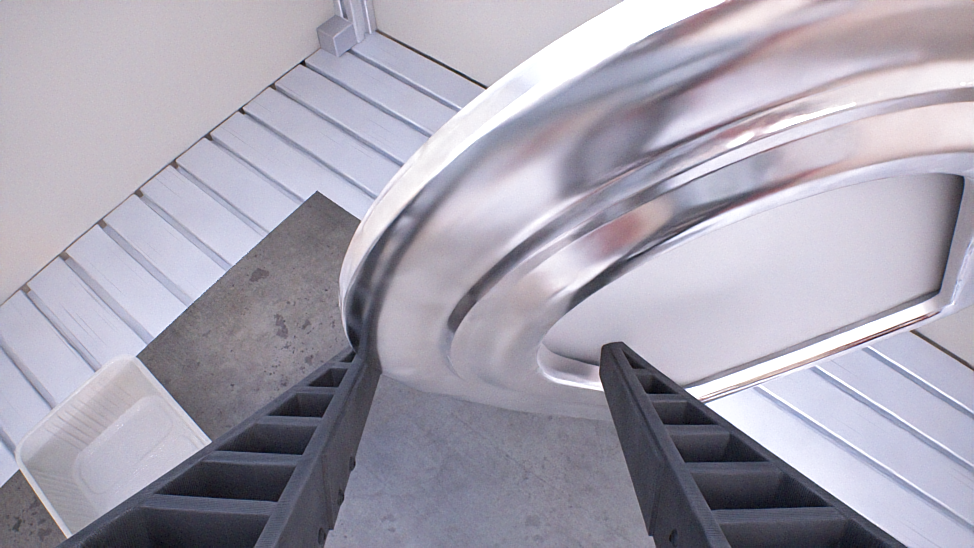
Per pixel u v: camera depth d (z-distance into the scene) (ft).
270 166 2.492
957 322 1.970
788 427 1.948
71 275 2.231
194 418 1.957
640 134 0.238
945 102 0.245
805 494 0.319
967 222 0.403
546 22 2.233
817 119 0.239
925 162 0.269
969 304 0.612
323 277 2.225
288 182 2.450
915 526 1.779
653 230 0.280
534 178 0.252
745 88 0.225
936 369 2.043
